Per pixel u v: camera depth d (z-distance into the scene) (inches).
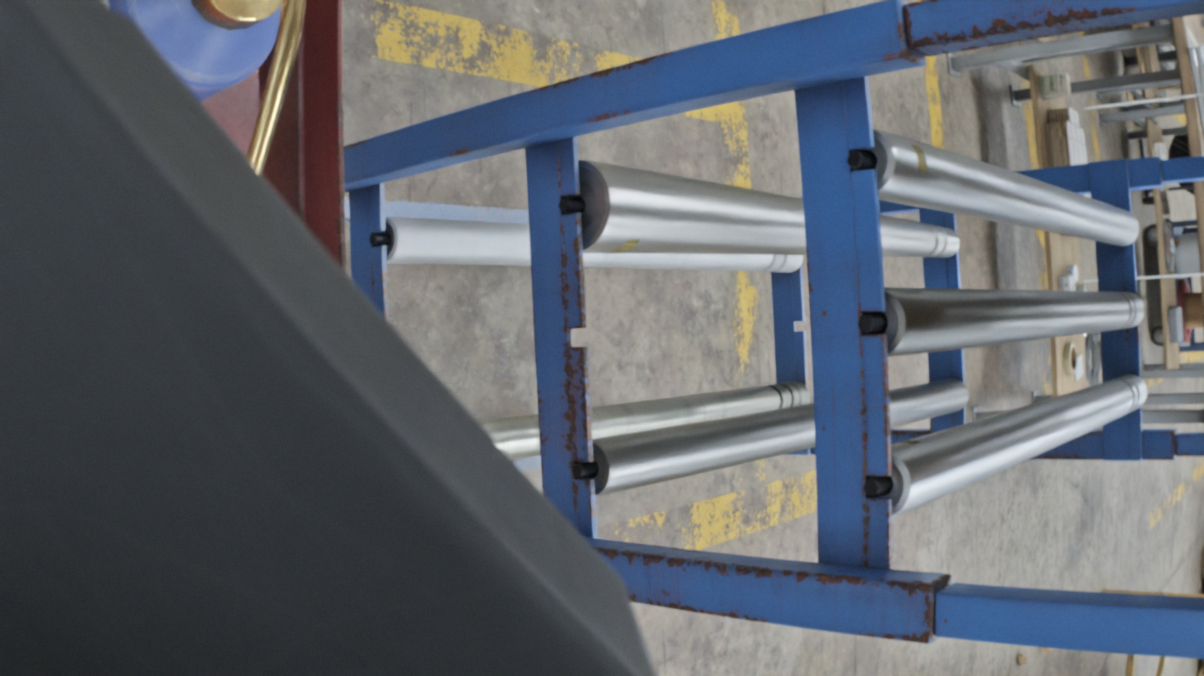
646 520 78.27
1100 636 21.00
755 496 89.15
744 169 89.74
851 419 26.96
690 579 29.06
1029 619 22.25
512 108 33.34
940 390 53.22
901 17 23.99
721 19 88.39
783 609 26.93
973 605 23.26
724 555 29.43
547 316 34.50
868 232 26.42
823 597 26.08
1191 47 102.53
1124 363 49.80
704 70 28.09
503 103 33.62
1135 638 20.40
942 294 28.90
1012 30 22.10
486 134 34.23
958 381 55.77
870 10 24.50
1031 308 34.12
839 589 25.75
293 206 21.21
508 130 33.50
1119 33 110.70
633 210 33.93
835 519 27.36
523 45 70.47
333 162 20.61
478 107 34.46
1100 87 135.66
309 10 21.23
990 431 31.39
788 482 93.16
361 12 60.38
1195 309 210.25
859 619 25.35
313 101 21.11
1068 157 128.46
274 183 20.87
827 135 27.11
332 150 20.63
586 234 33.84
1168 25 106.19
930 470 27.22
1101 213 42.48
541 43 71.78
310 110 21.20
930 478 27.15
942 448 28.40
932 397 52.13
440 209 57.18
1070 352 130.77
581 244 33.57
